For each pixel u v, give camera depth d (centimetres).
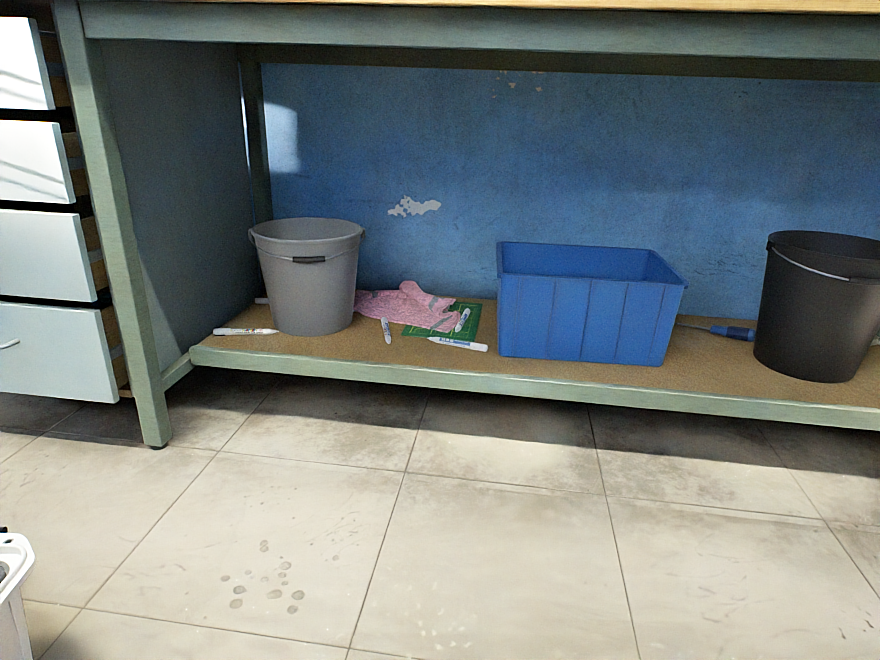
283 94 150.2
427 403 140.5
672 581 90.5
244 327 137.0
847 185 140.3
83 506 101.8
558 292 118.5
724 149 140.9
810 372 119.4
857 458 124.5
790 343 119.7
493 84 142.3
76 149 99.8
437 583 88.5
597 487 111.9
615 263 143.0
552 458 120.5
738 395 112.6
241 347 126.3
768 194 143.6
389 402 140.1
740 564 94.4
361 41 82.5
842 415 109.5
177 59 118.1
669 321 119.2
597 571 91.9
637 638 80.6
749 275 152.0
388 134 150.5
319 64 143.1
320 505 104.2
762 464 121.0
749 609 85.9
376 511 103.3
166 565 89.9
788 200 143.5
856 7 69.7
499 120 145.4
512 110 144.1
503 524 101.3
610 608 85.2
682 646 79.6
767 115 136.7
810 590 89.8
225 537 95.9
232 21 83.8
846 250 127.6
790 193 142.8
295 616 82.0
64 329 106.2
